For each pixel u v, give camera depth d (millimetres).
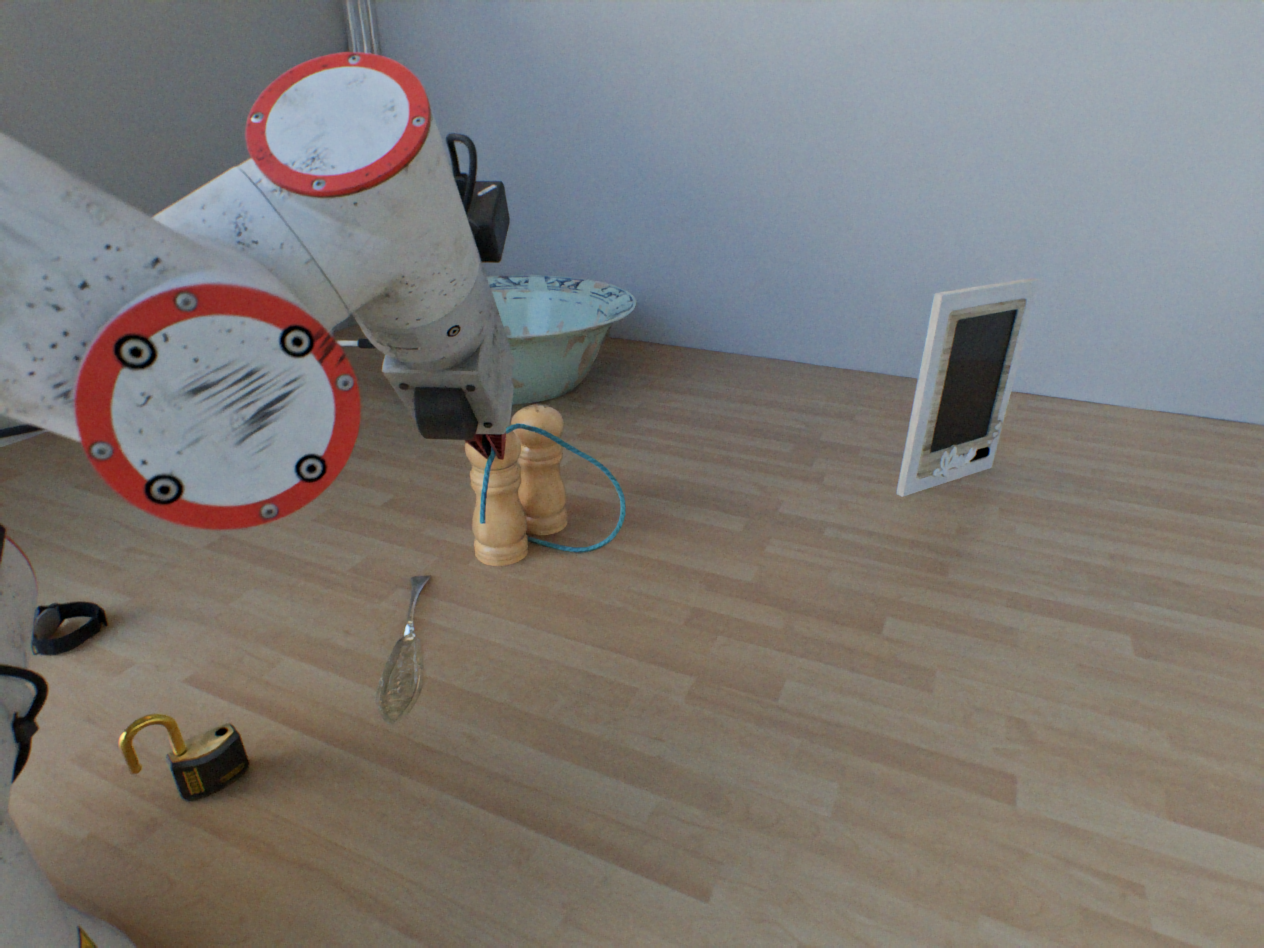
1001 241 1067
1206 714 541
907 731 527
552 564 718
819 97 1086
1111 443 973
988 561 722
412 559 725
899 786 485
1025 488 859
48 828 456
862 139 1086
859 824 459
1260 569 710
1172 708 547
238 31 1138
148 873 430
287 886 423
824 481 874
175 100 1073
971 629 629
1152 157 956
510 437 672
